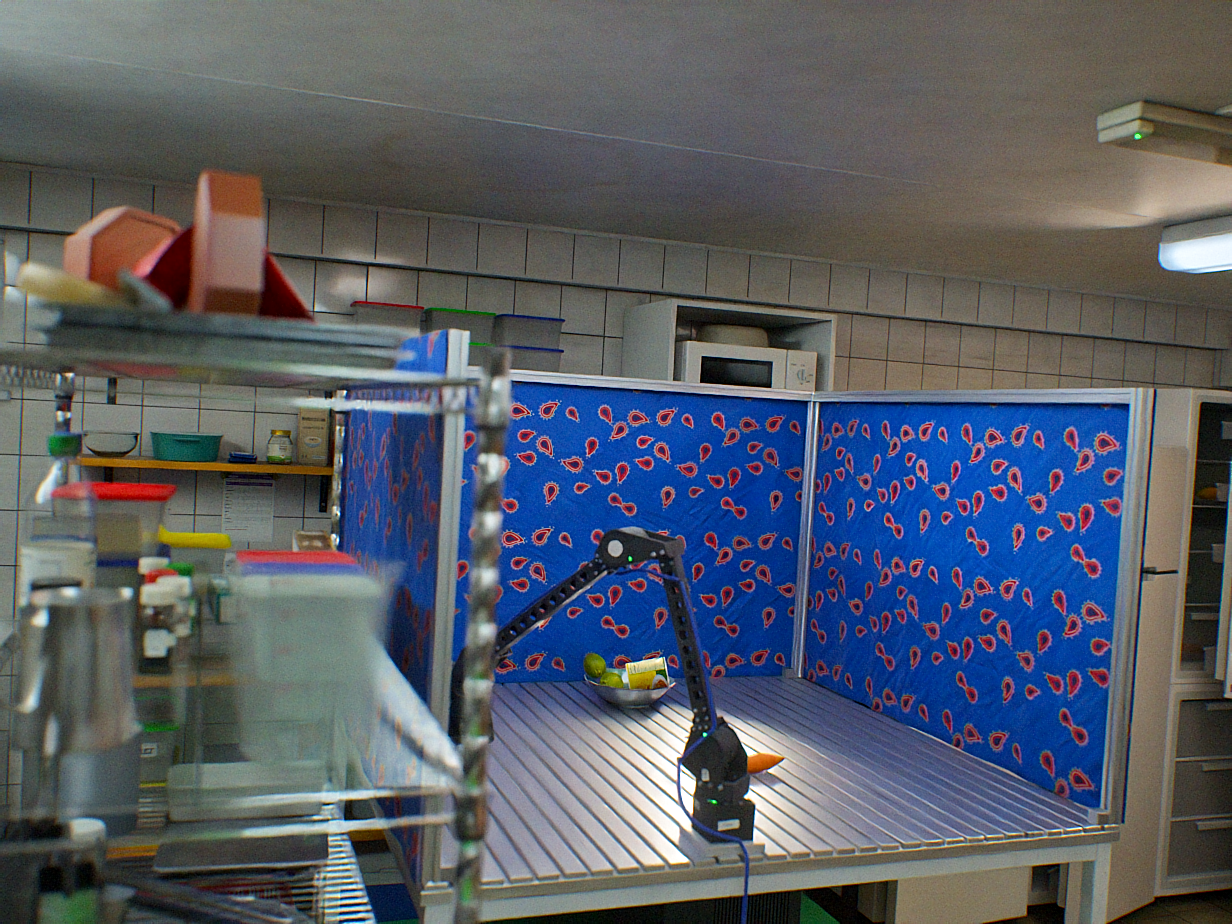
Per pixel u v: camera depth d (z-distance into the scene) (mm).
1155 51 1745
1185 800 4243
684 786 2350
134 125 2612
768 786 2393
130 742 1808
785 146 2457
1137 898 3889
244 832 963
